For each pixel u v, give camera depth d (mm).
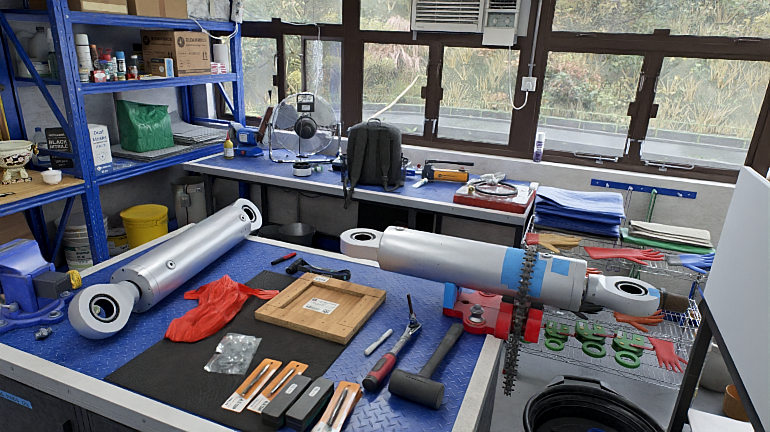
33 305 1456
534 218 2850
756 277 1560
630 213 3282
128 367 1300
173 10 3262
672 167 3206
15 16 2914
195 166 3479
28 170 3021
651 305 1366
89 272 1796
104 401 1191
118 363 1320
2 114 2868
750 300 1575
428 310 1646
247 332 1475
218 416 1147
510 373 1558
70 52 2688
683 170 3188
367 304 1608
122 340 1418
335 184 3171
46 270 1489
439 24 3394
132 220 3428
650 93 3125
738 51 2882
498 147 3587
